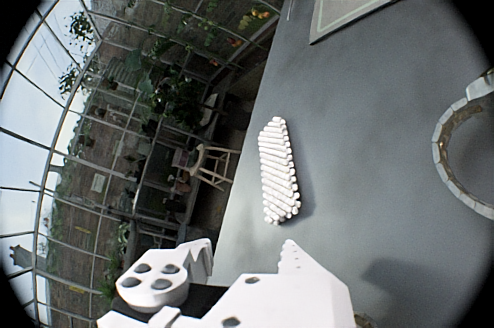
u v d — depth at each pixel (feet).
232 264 0.722
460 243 0.207
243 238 0.716
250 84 7.413
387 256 0.311
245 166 0.860
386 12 0.425
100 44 8.595
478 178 0.205
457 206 0.229
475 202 0.173
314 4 0.771
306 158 0.577
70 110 8.024
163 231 9.914
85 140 7.046
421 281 0.241
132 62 8.116
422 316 0.211
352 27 0.538
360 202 0.398
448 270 0.209
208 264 0.398
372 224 0.359
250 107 8.507
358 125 0.454
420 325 0.206
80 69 7.999
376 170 0.386
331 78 0.573
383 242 0.328
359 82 0.478
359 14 0.499
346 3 0.561
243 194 0.807
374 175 0.387
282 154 0.614
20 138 5.319
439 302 0.199
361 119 0.450
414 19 0.345
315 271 0.253
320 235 0.458
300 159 0.597
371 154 0.406
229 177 8.151
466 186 0.222
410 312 0.232
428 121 0.305
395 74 0.387
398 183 0.337
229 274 0.718
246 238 0.701
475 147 0.217
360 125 0.449
